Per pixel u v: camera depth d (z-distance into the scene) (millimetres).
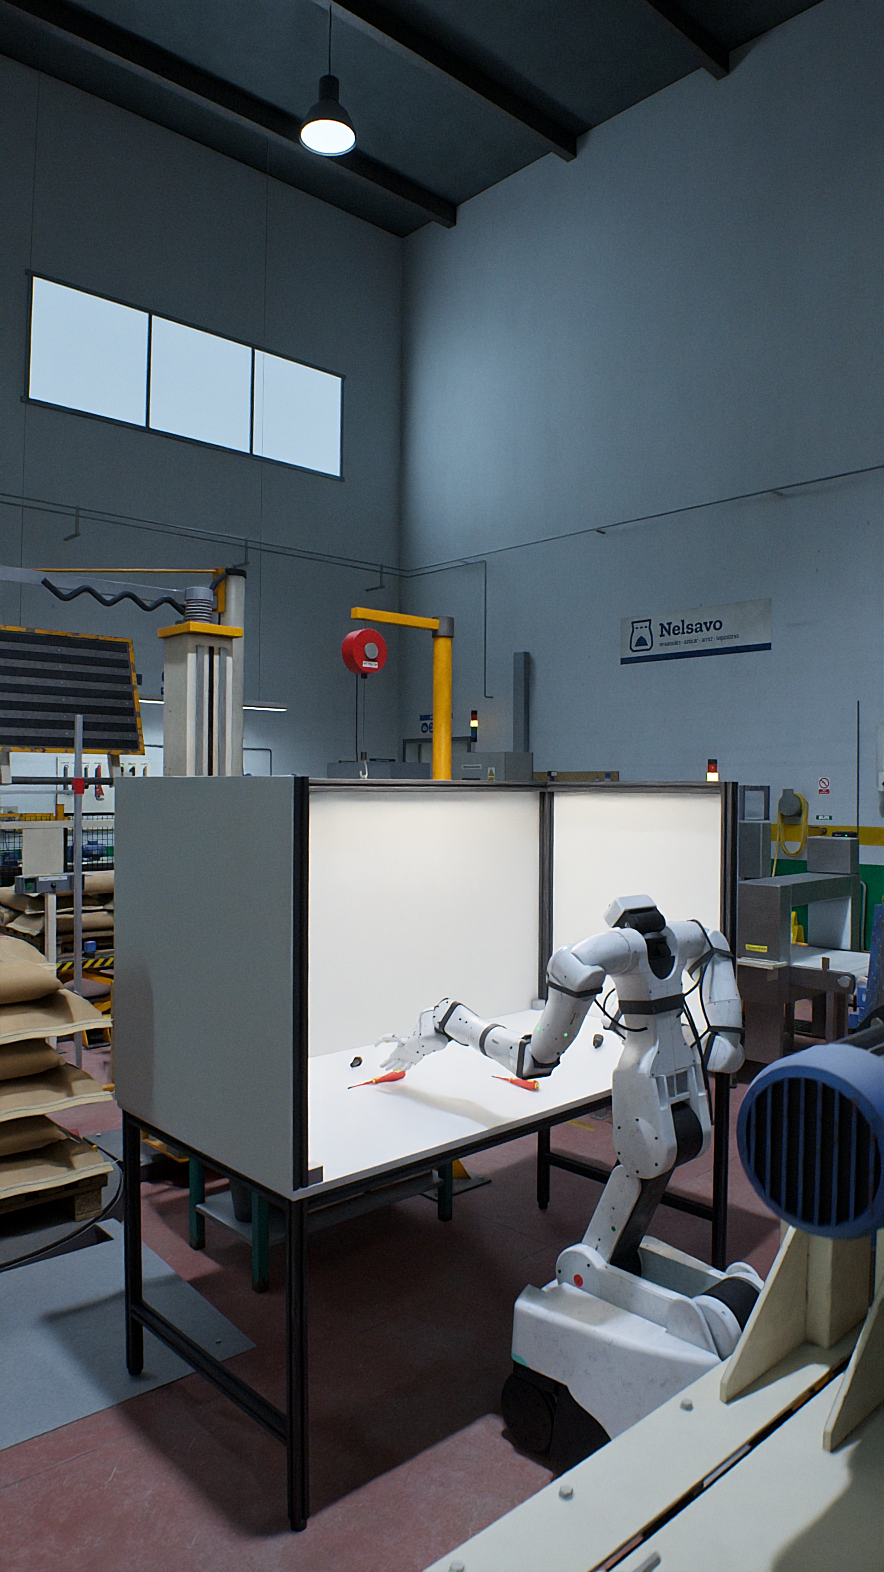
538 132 9684
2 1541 2012
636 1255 2486
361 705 11708
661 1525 757
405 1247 3451
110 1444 2351
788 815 8255
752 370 8644
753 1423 865
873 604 7869
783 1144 731
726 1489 779
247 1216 3266
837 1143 700
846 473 7894
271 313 10820
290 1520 2089
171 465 10026
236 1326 2914
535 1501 767
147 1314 2568
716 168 8887
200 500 10255
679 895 3402
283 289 10923
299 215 11057
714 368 8922
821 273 8165
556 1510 757
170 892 2421
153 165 9833
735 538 8774
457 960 3518
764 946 5046
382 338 11895
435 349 11643
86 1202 3459
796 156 8312
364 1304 3057
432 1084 2819
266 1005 2116
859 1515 744
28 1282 3020
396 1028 3326
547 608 10369
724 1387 897
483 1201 3848
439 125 9913
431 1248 3445
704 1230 3585
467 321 11254
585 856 3698
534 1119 2569
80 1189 3443
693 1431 855
